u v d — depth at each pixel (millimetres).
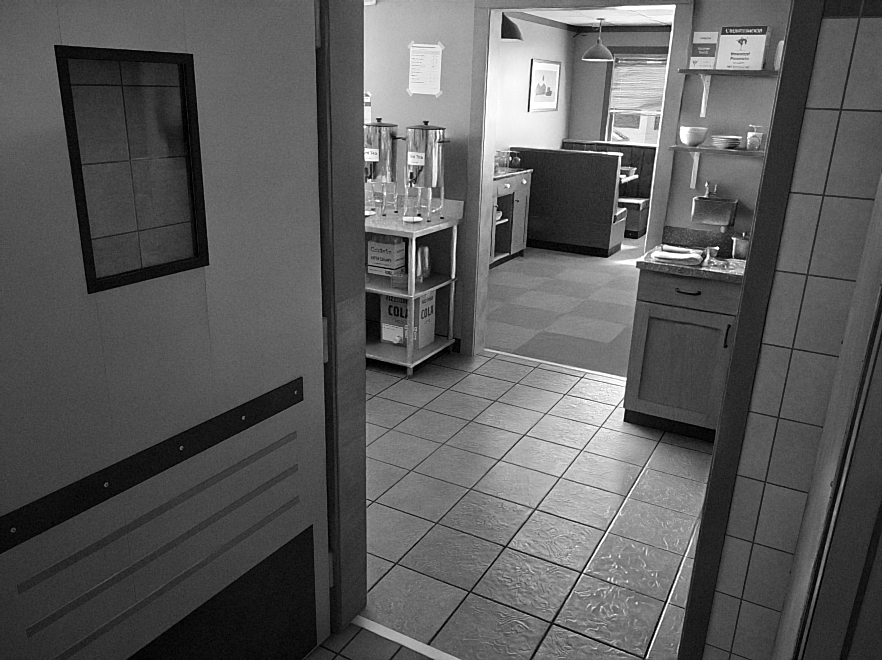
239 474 1779
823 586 765
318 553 2142
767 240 1378
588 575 2629
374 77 4519
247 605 1902
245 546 1851
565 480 3260
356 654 2229
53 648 1416
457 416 3859
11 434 1257
